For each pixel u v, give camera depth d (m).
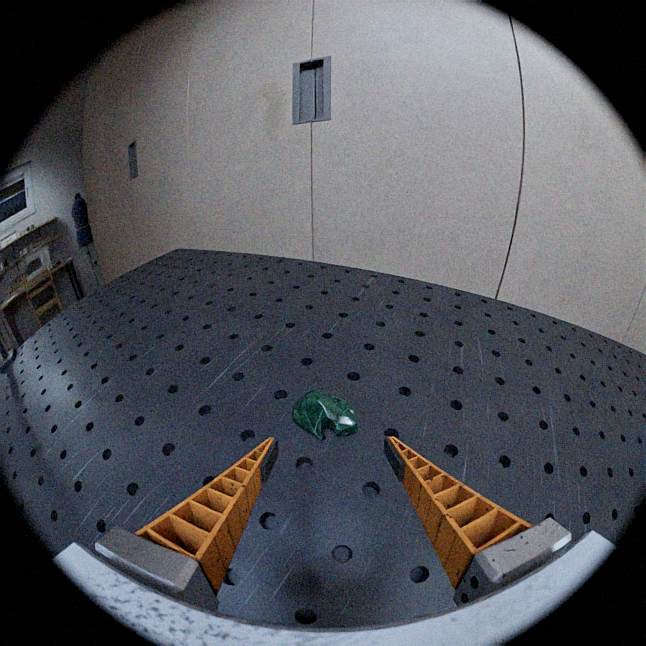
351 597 0.081
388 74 0.302
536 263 0.387
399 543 0.110
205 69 0.380
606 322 0.335
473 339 0.284
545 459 0.137
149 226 0.830
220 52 0.336
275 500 0.137
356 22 0.227
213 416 0.192
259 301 0.362
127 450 0.148
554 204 0.305
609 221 0.239
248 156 0.521
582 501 0.089
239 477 0.083
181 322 0.315
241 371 0.240
